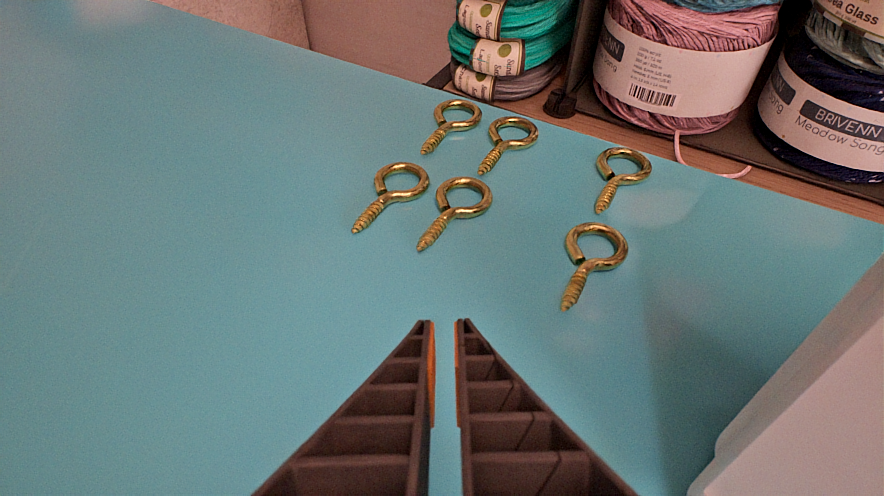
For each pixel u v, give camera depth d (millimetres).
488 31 483
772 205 311
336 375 236
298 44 1114
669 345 248
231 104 375
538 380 235
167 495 203
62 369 237
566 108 512
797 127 443
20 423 221
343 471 110
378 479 110
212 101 377
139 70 403
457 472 209
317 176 325
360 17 1057
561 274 275
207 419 223
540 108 531
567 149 344
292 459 110
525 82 528
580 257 275
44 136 349
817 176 458
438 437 218
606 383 235
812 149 441
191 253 283
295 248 286
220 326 253
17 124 357
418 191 308
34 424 221
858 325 109
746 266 280
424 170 320
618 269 278
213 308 260
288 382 234
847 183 452
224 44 431
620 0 449
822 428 126
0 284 268
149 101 376
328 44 1146
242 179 322
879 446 117
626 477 208
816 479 134
